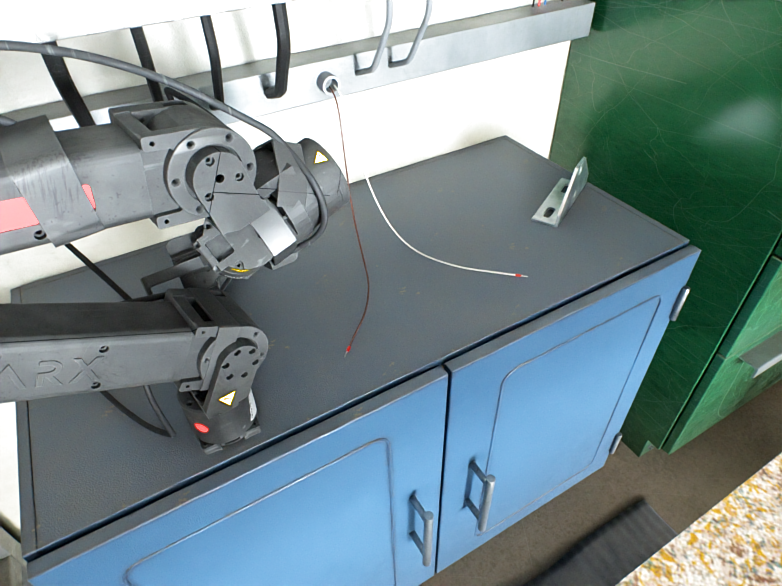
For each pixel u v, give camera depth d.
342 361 0.562
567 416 0.788
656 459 1.139
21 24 0.318
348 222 0.758
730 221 0.769
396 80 0.721
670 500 1.071
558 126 0.997
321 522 0.592
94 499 0.454
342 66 0.671
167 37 0.602
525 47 0.800
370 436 0.540
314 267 0.683
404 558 0.784
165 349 0.388
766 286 0.758
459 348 0.570
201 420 0.456
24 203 0.281
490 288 0.642
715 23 0.693
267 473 0.487
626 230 0.722
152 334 0.378
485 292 0.636
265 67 0.642
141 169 0.311
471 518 0.831
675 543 0.301
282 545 0.578
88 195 0.300
